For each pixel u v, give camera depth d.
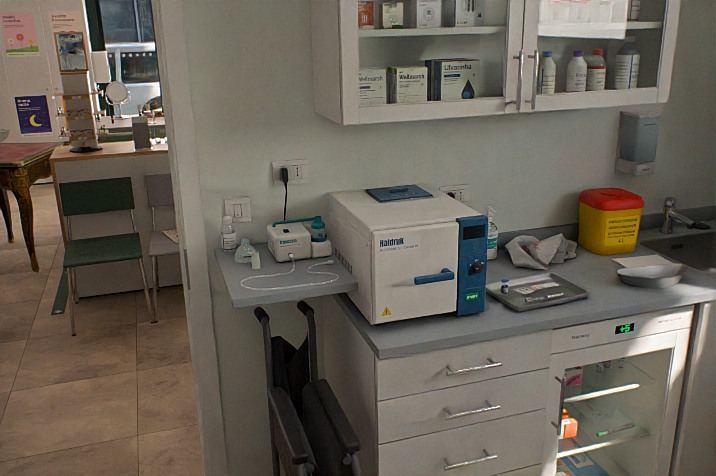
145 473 2.682
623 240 2.383
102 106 7.756
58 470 2.712
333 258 2.044
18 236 5.691
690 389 2.201
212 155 2.066
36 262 4.859
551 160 2.453
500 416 1.977
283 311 2.299
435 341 1.800
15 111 7.188
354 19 1.754
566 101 2.027
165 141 4.456
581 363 2.048
